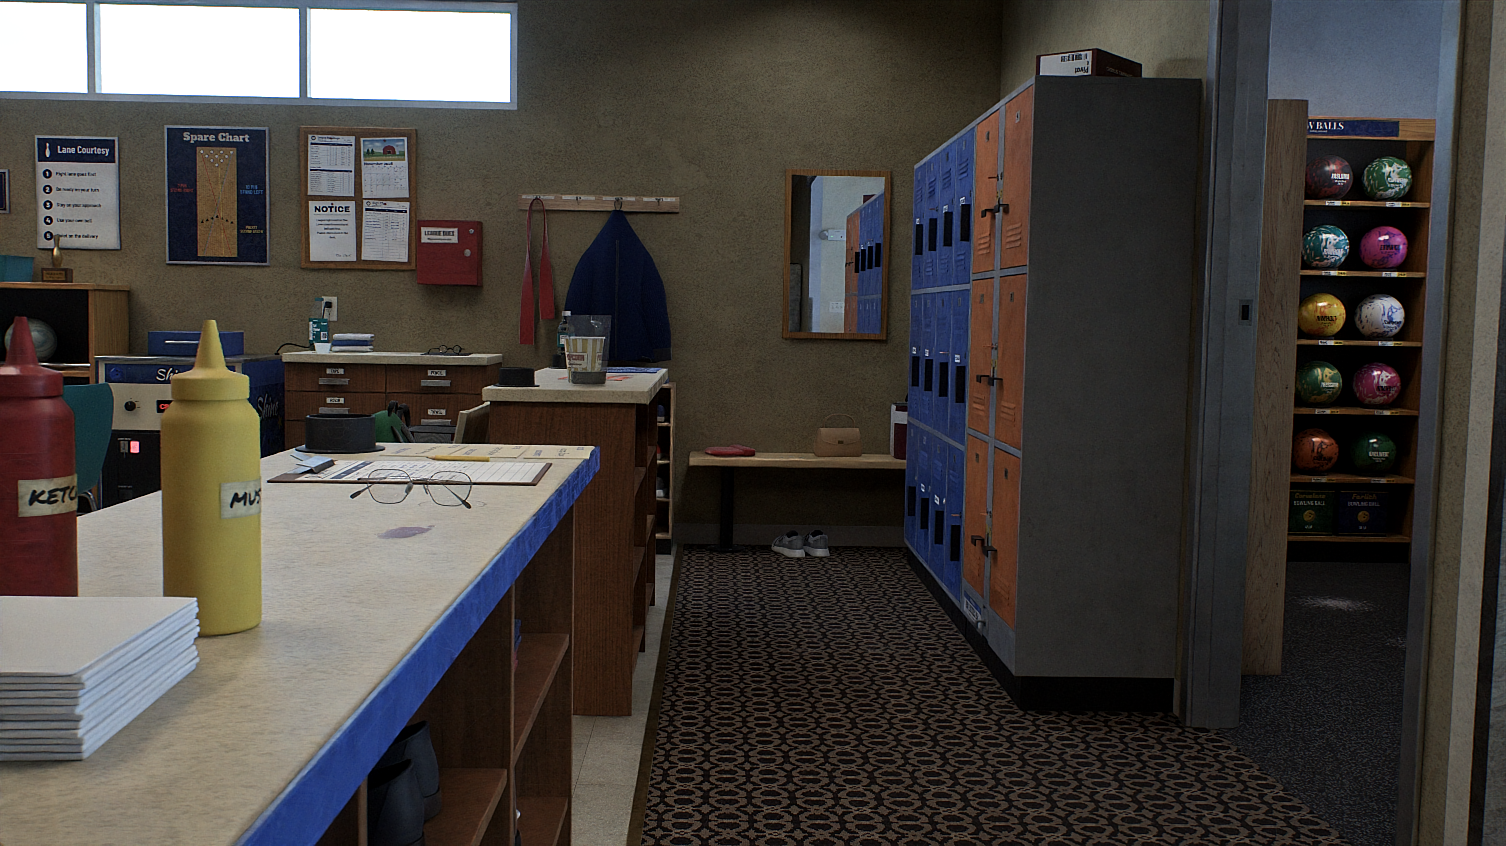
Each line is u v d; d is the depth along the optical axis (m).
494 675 1.487
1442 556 2.482
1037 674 3.884
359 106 6.419
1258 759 3.496
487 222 6.472
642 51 6.426
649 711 3.812
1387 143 6.511
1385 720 3.862
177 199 6.422
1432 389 2.499
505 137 6.443
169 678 0.744
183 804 0.576
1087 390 3.824
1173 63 4.003
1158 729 3.737
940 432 5.223
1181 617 3.855
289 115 6.415
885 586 5.648
